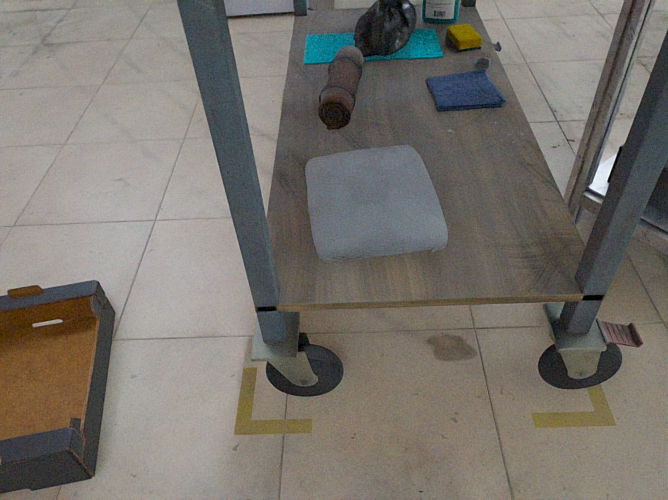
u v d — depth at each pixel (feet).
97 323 3.790
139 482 3.244
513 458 3.223
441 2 5.088
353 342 3.872
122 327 4.083
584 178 4.085
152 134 5.966
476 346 3.791
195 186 5.260
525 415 3.410
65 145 5.904
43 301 3.796
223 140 2.153
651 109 2.086
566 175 5.070
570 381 3.414
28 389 3.717
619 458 3.189
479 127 3.950
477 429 3.362
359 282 2.954
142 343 3.969
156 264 4.536
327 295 2.901
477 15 5.336
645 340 3.752
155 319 4.120
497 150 3.739
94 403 3.456
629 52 3.389
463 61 4.678
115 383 3.741
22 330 4.085
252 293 2.810
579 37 7.057
